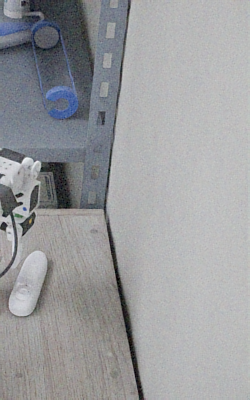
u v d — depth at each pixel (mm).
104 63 1739
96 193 1687
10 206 1241
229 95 968
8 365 1371
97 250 1586
